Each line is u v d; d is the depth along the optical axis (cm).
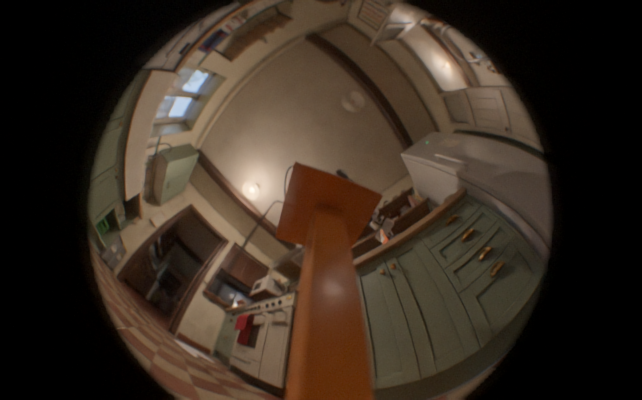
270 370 47.3
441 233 55.8
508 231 21.1
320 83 140.5
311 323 15.8
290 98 153.3
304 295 22.3
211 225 224.4
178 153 119.1
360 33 74.8
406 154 120.9
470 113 62.4
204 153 188.8
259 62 101.8
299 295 26.8
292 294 98.8
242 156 198.2
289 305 90.8
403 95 137.6
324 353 12.3
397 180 214.5
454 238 47.4
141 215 68.7
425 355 22.6
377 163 202.2
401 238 69.7
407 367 22.9
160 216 130.1
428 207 119.9
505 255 19.0
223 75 83.0
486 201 40.8
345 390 7.4
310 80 137.7
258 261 277.5
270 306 103.5
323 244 32.0
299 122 173.8
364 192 47.3
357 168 208.4
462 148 62.2
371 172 210.5
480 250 32.6
